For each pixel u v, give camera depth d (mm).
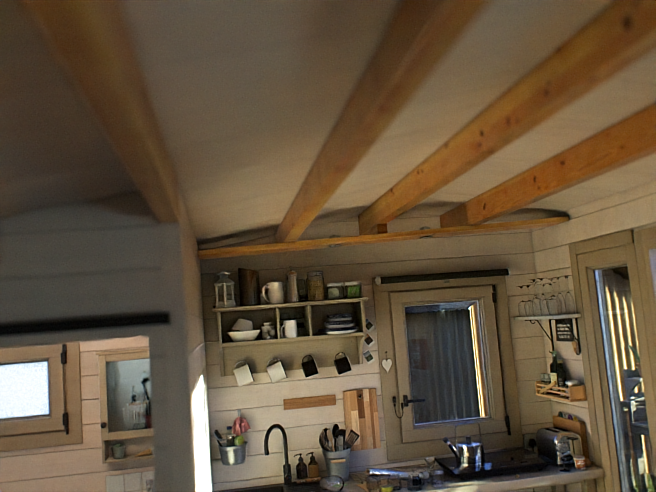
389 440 4125
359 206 3868
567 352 4095
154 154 1361
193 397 2353
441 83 1794
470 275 4258
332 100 1705
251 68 1353
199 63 1263
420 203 4039
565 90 1699
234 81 1402
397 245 4313
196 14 1070
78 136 1502
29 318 2049
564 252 4063
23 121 1335
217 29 1142
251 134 1829
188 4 1030
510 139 2128
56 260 2084
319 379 4123
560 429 4055
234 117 1646
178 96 1408
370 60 1460
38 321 2055
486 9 1350
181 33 1123
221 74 1345
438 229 3840
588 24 1579
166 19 1062
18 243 2072
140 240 2133
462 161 2432
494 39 1543
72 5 706
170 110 1482
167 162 1726
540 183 2998
